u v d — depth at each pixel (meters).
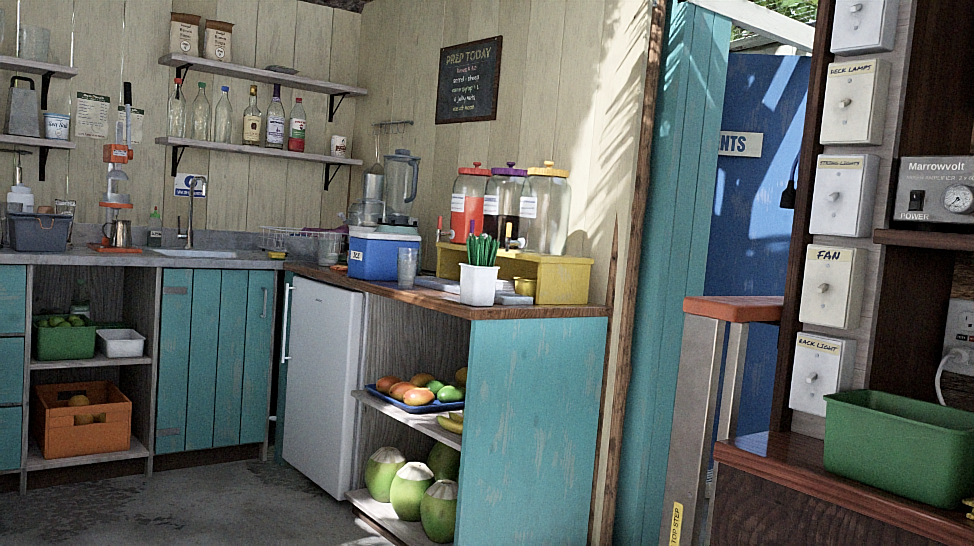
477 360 2.224
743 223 3.154
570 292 2.496
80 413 2.911
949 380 1.291
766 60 3.094
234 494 2.956
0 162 3.120
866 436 0.958
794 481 1.011
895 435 0.930
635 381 2.660
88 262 2.795
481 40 3.151
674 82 2.542
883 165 1.096
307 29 3.856
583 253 2.683
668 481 1.209
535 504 2.440
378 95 3.855
